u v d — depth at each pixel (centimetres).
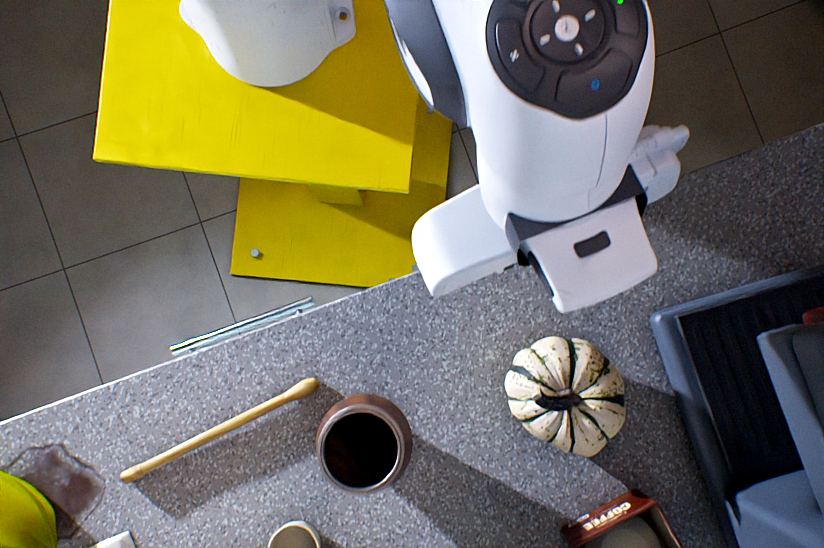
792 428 51.1
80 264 165.6
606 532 70.8
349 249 164.5
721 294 72.0
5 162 167.3
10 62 169.0
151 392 74.1
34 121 168.0
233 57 79.3
